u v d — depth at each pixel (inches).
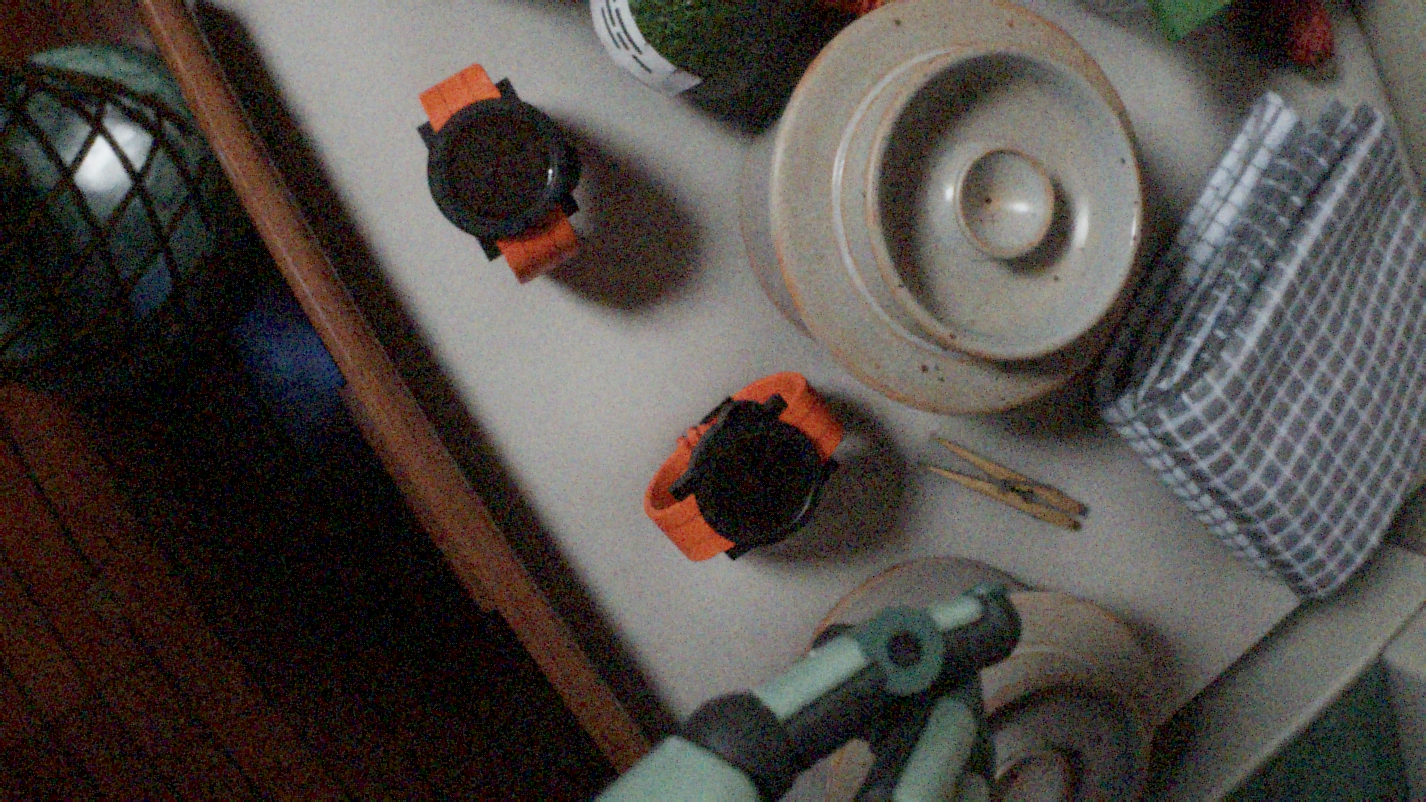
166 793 47.42
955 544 16.52
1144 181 13.10
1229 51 16.56
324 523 47.71
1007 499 16.16
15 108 23.16
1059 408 16.61
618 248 14.82
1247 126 16.46
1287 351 14.38
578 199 14.61
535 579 14.36
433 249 14.28
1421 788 19.78
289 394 46.65
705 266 15.11
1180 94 16.43
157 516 45.87
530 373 14.78
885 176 12.11
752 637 15.99
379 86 13.82
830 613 16.12
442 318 14.42
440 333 14.44
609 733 14.43
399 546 48.62
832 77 12.00
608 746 14.47
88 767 46.31
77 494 44.84
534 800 51.65
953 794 6.18
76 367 31.60
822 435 13.36
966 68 11.62
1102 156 12.27
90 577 45.41
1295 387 14.62
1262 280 14.17
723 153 14.95
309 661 48.32
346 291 13.10
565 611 15.32
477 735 50.58
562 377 14.88
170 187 37.78
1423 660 18.36
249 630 47.50
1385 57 17.19
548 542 15.14
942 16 12.19
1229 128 16.73
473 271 14.43
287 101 13.56
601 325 14.90
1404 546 24.55
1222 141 16.72
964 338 11.76
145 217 37.69
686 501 13.08
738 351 15.37
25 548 44.46
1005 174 12.13
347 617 48.48
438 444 13.54
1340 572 15.40
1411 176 17.89
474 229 11.91
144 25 42.83
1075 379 16.61
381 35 13.73
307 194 13.80
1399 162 14.51
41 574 44.79
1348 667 19.77
